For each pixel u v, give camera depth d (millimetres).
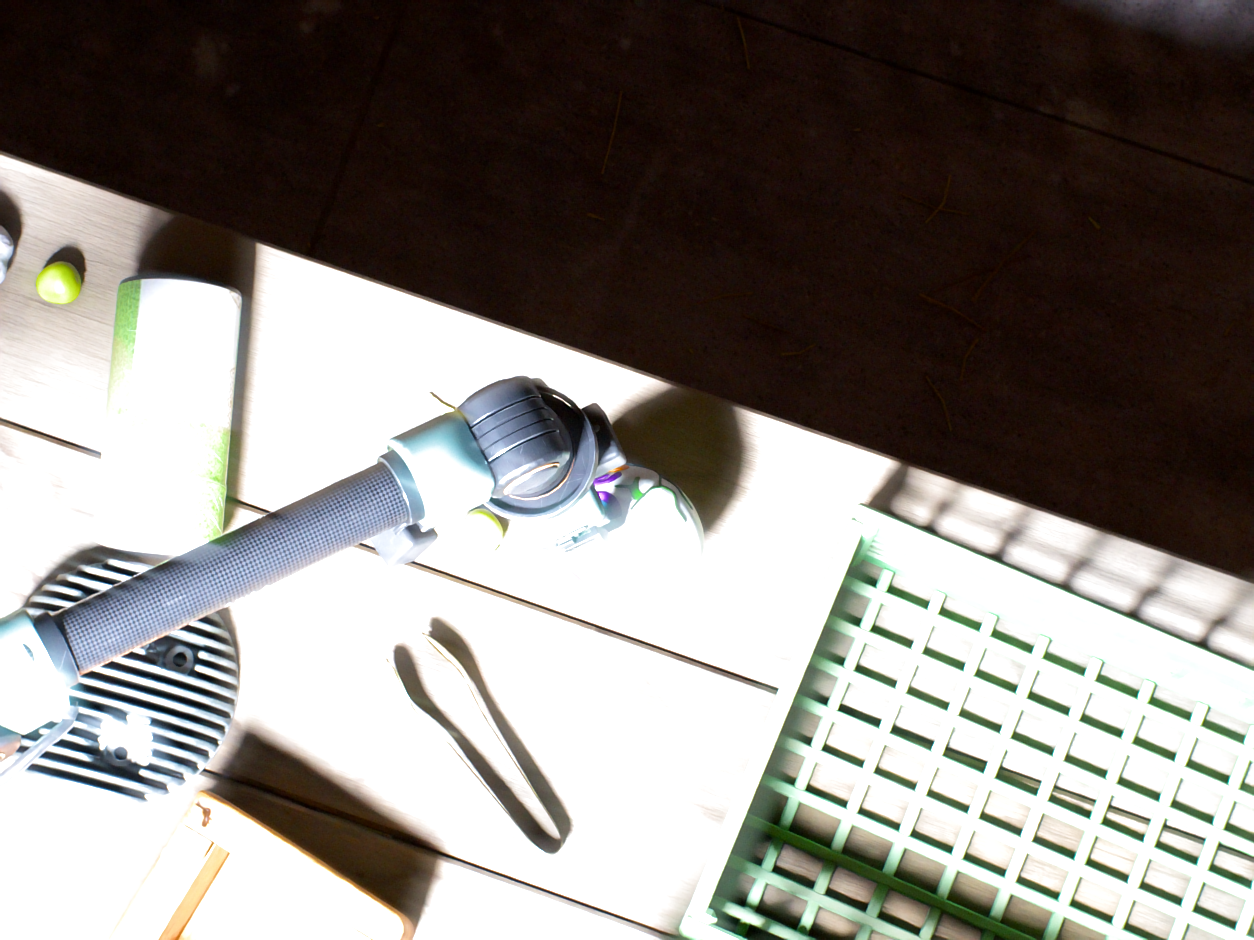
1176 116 2677
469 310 2647
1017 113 2678
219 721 1780
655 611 1812
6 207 1860
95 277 1852
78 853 1787
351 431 1833
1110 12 2695
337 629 1810
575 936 1776
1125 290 2648
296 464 1830
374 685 1804
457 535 1821
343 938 1758
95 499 1826
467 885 1782
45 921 1779
